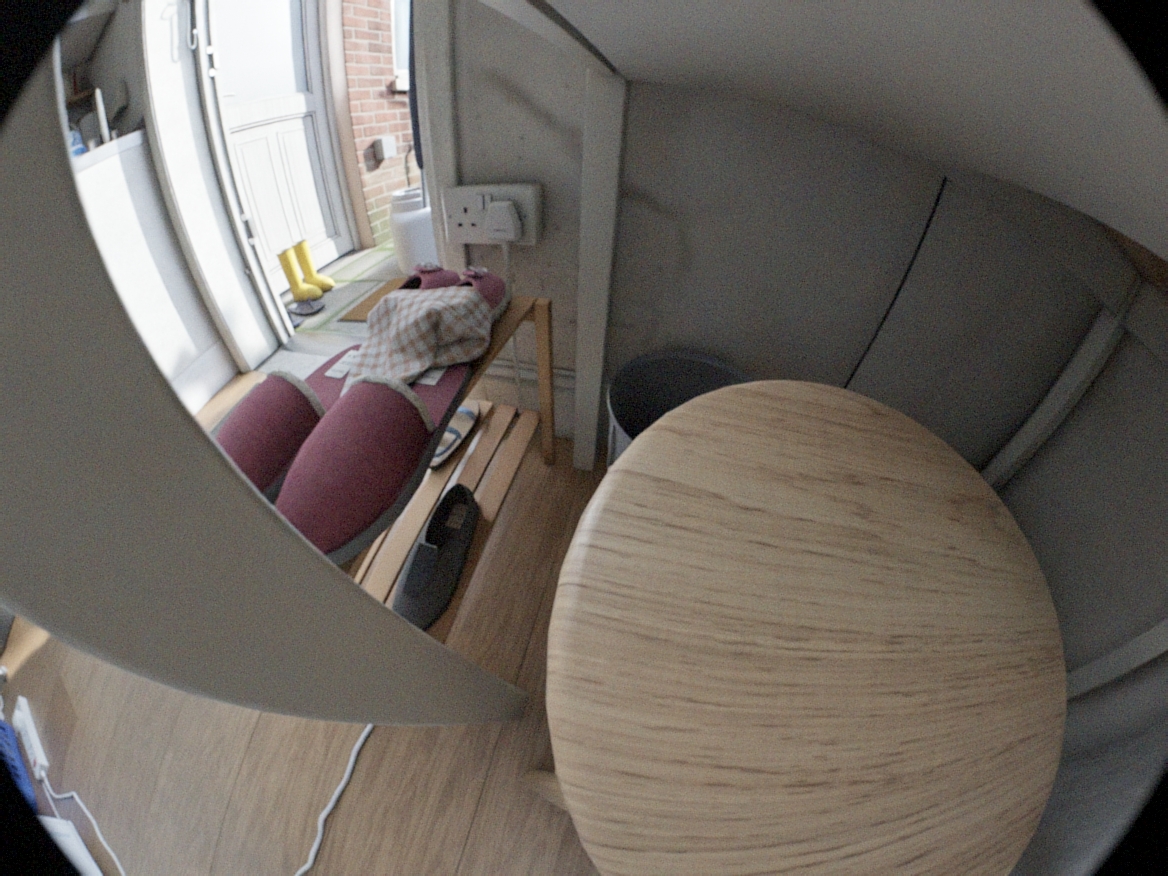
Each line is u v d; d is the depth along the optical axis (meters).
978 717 0.061
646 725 0.080
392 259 1.582
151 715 0.222
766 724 0.078
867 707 0.077
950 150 0.122
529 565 0.565
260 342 0.926
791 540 0.123
